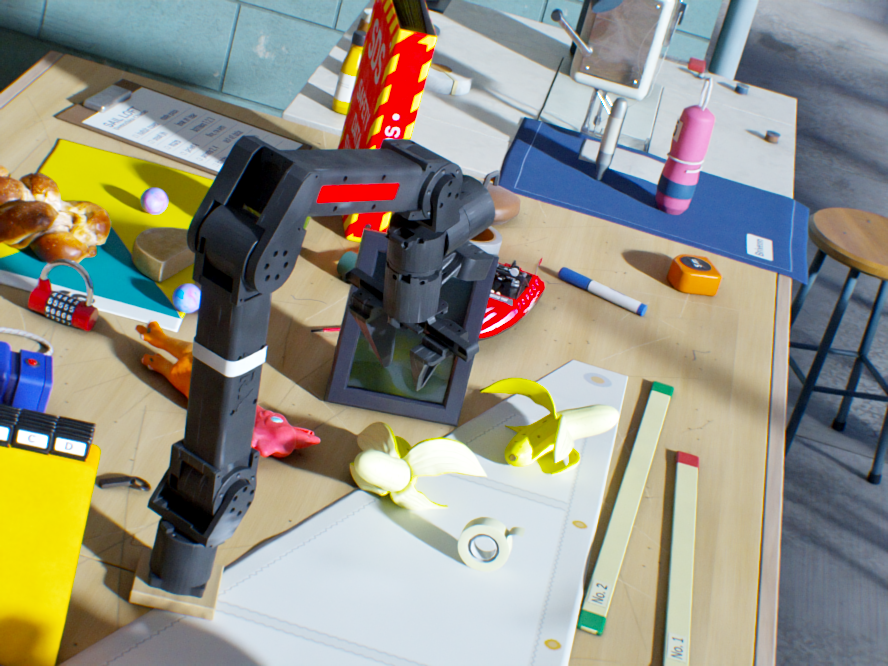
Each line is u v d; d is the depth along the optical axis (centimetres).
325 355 267.9
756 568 246.5
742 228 345.1
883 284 463.4
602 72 353.1
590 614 227.2
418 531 235.1
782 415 285.6
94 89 329.6
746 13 489.3
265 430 240.7
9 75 517.3
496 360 278.8
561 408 270.8
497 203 319.0
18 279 265.3
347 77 343.9
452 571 229.4
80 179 297.5
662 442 269.5
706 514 255.2
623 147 365.1
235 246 193.0
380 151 209.4
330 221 306.2
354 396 256.4
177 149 314.9
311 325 274.6
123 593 210.5
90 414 240.3
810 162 648.4
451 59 386.0
